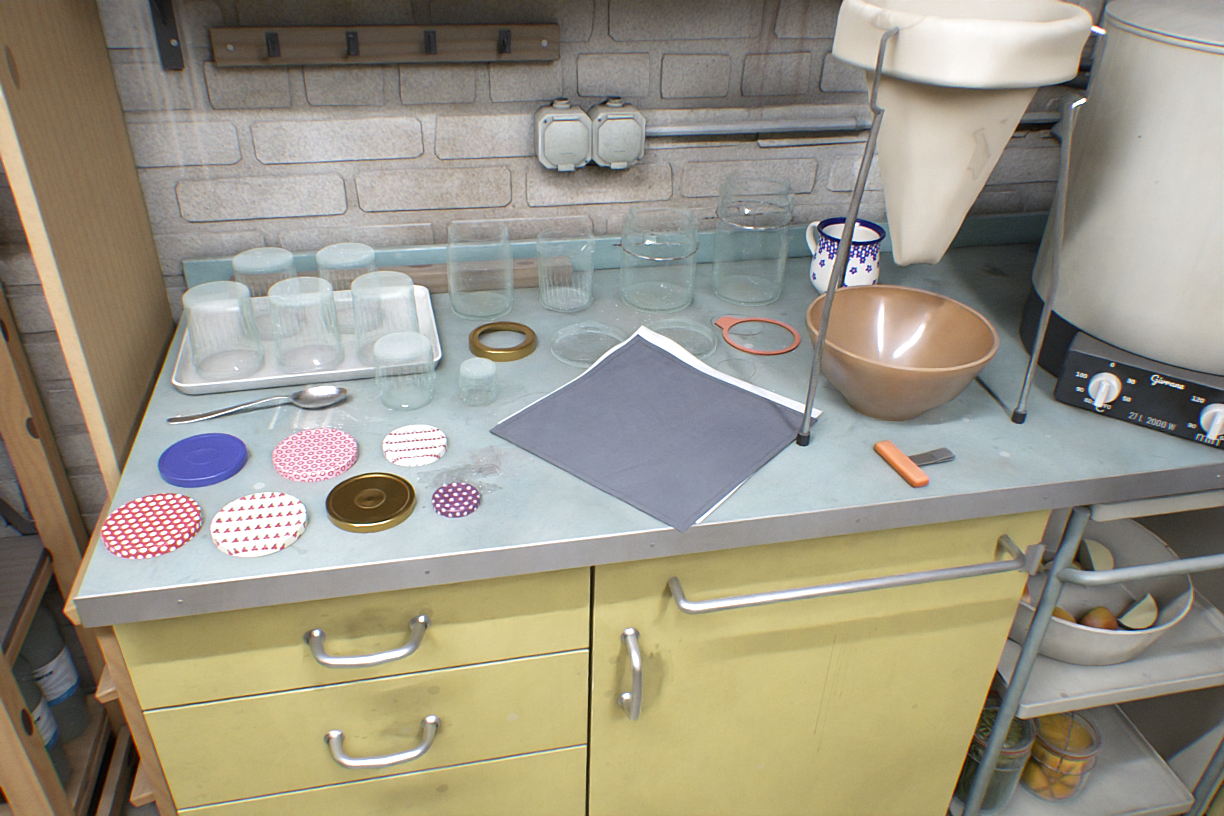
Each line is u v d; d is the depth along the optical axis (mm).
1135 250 1017
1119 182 1016
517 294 1312
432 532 875
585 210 1369
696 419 1045
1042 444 1030
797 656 1080
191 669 901
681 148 1351
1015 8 933
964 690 1183
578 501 921
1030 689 1266
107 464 1018
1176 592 1335
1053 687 1270
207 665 902
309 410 1046
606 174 1343
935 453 995
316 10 1155
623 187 1359
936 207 941
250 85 1184
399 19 1180
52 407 1351
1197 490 1021
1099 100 1038
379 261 1311
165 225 1255
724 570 982
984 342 1048
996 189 1497
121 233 1108
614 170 1343
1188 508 1079
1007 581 1089
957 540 1034
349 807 1053
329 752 1000
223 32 1121
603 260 1383
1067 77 853
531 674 1003
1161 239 992
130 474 937
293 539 856
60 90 950
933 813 1320
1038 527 1051
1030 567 1082
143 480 930
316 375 1082
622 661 1022
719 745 1136
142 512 874
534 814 1130
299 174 1257
